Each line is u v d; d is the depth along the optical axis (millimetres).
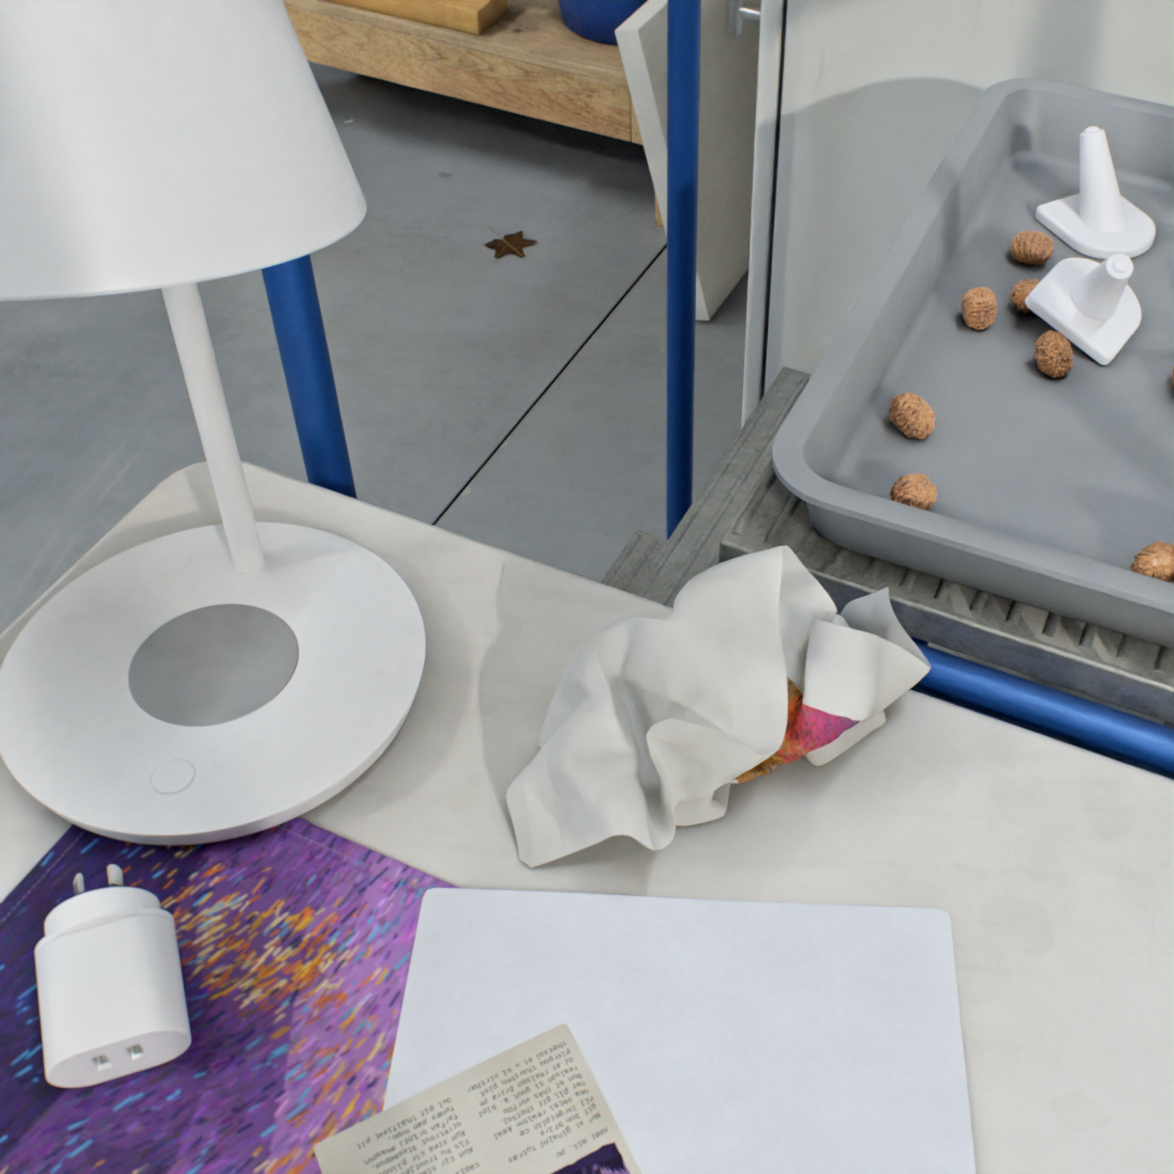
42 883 619
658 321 2138
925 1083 566
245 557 719
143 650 688
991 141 980
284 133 480
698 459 1929
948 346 873
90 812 622
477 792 659
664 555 1102
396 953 600
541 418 1980
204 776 637
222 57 459
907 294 861
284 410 1980
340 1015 580
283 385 2017
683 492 1425
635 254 2257
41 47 426
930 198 902
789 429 746
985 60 1109
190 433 1943
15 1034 572
